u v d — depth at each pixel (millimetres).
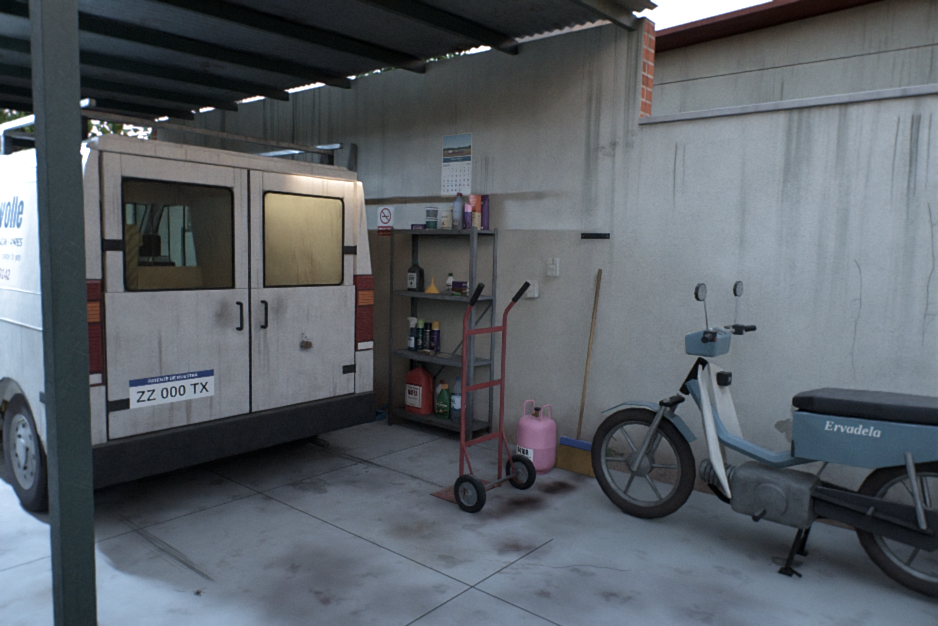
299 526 3178
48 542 2941
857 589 2713
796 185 3367
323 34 4198
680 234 3766
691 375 3153
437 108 4871
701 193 3676
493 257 4616
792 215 3387
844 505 2702
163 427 3071
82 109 2886
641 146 3883
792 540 3167
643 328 3944
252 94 5710
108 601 2474
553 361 4362
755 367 3549
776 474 2899
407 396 4960
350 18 3986
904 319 3107
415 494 3631
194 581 2636
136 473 2950
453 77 4756
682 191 3743
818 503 2787
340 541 3028
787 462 2898
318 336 3716
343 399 3845
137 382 2961
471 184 4708
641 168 3891
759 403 3547
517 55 4396
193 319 3140
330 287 3752
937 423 2475
